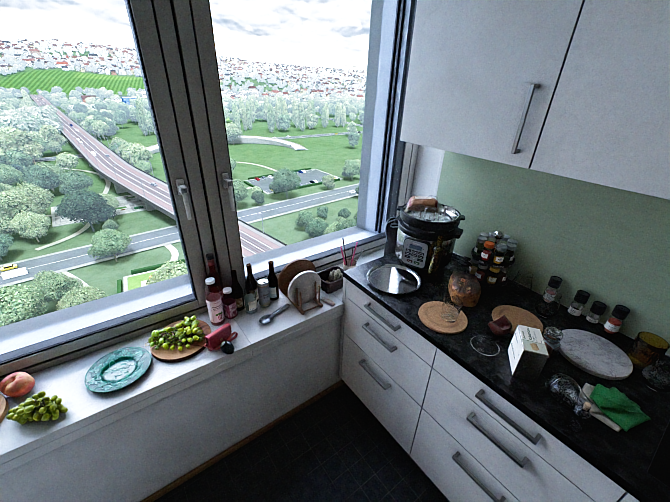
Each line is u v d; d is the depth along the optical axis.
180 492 1.501
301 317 1.588
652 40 0.770
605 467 0.815
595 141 0.908
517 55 1.007
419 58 1.287
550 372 1.073
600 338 1.204
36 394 1.065
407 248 1.524
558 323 1.296
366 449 1.704
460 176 1.644
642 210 1.112
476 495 1.264
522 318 1.301
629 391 1.017
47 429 1.055
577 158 0.952
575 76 0.905
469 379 1.132
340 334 1.834
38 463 1.082
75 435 1.100
